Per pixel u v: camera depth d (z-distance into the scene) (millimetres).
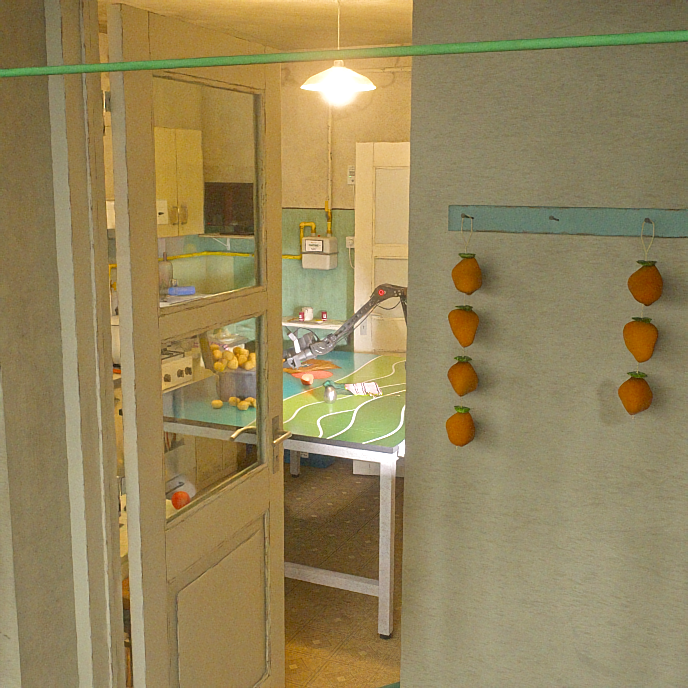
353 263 5604
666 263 1281
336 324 5501
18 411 1903
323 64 5475
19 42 1825
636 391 1261
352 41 5191
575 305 1343
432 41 1369
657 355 1306
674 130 1249
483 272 1394
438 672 1539
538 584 1438
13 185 1841
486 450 1439
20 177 1856
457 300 1418
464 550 1482
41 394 1962
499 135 1350
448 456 1467
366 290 5322
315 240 5513
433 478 1485
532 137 1330
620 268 1308
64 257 1963
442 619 1520
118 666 2219
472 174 1376
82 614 2112
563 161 1317
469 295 1409
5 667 1986
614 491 1364
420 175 1411
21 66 1835
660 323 1297
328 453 3548
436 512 1492
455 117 1373
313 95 5534
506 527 1445
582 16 1274
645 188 1276
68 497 2069
